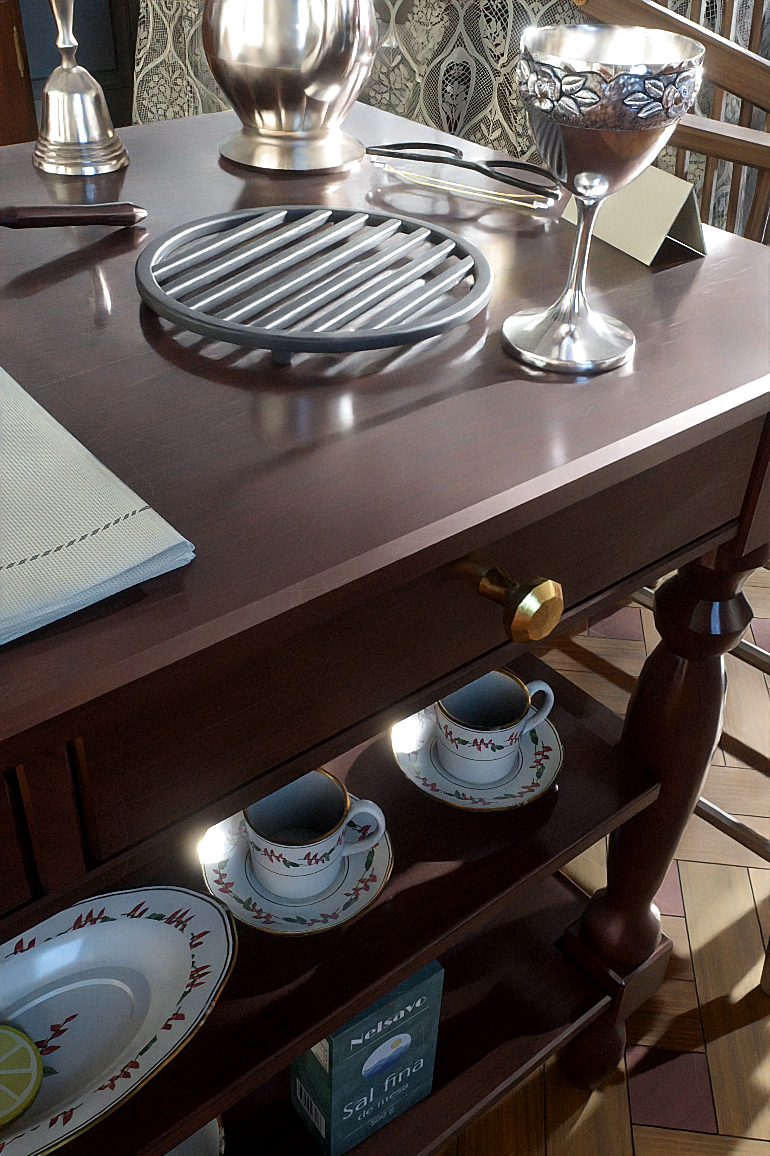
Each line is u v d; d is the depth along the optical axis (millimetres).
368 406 480
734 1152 998
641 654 1540
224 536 398
